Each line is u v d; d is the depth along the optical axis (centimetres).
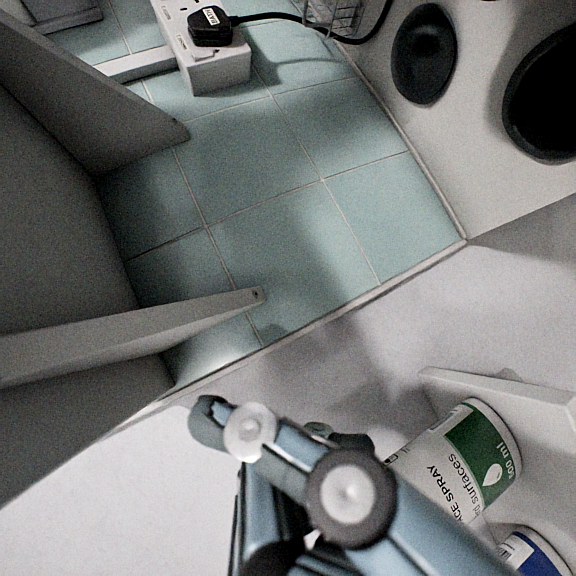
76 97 18.4
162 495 23.8
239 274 28.0
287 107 32.7
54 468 8.4
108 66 28.0
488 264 34.9
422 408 29.8
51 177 17.6
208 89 30.8
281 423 8.0
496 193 26.8
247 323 27.3
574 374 34.7
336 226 30.8
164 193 28.1
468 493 17.0
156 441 24.6
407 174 33.9
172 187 28.4
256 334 27.4
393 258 31.3
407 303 31.7
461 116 26.2
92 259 19.3
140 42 31.1
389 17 27.3
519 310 34.6
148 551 22.5
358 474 6.0
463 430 19.0
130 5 31.9
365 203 31.9
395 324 31.0
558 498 16.4
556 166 20.4
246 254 28.5
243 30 34.1
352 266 30.2
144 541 22.6
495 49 20.2
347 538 5.2
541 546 18.8
